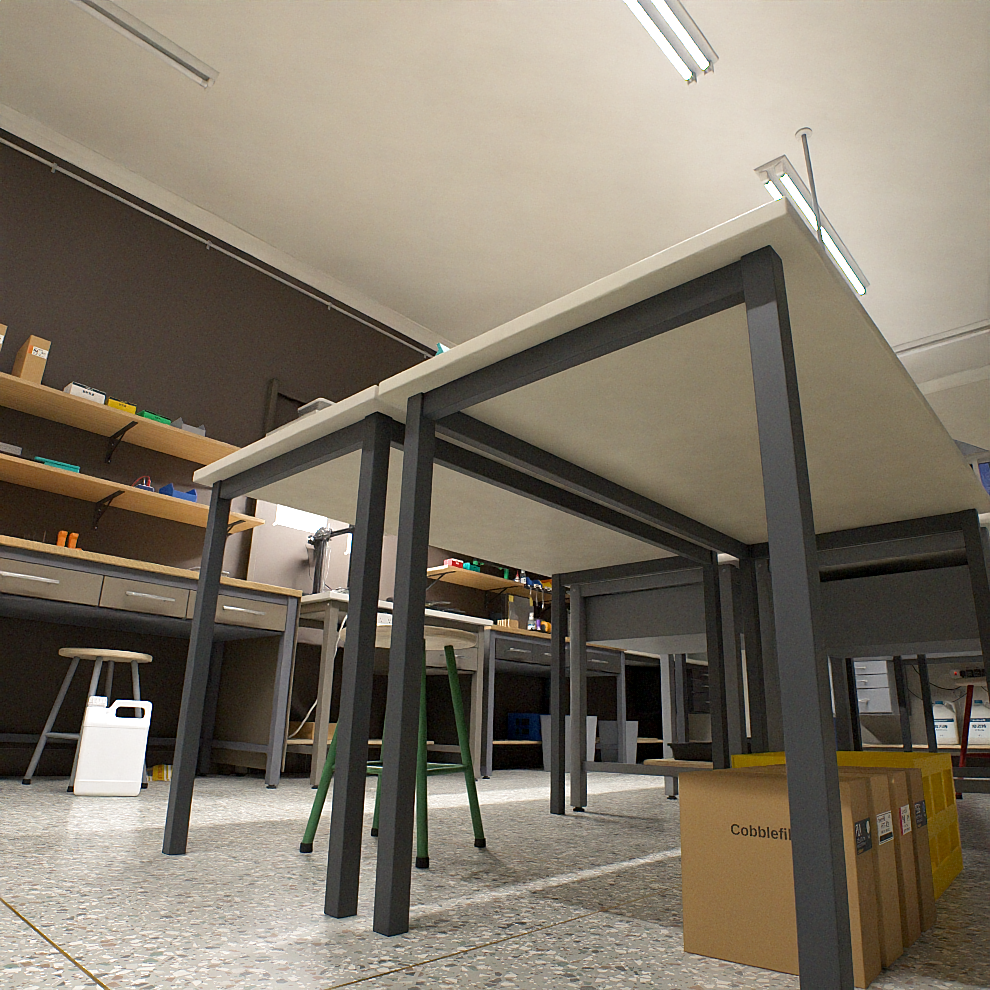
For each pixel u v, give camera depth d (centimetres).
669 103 282.0
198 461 328.3
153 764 290.0
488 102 284.7
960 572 185.0
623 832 179.2
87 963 70.9
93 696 219.1
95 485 270.2
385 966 75.7
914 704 462.2
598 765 221.0
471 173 323.5
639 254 376.8
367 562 108.8
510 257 382.7
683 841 86.4
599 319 87.7
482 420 118.6
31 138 295.8
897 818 87.7
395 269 395.5
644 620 226.1
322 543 355.5
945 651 209.6
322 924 90.6
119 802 199.4
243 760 285.0
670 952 82.8
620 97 280.2
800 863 56.9
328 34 255.7
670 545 182.8
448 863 134.2
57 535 279.1
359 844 98.2
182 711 138.5
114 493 278.6
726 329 89.3
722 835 83.4
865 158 304.6
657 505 158.8
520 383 96.8
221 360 349.0
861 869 74.6
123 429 292.2
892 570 211.1
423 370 104.1
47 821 158.4
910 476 138.3
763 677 183.9
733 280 75.6
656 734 581.4
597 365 99.4
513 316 438.9
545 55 262.7
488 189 333.2
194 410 333.6
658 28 246.7
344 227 361.8
